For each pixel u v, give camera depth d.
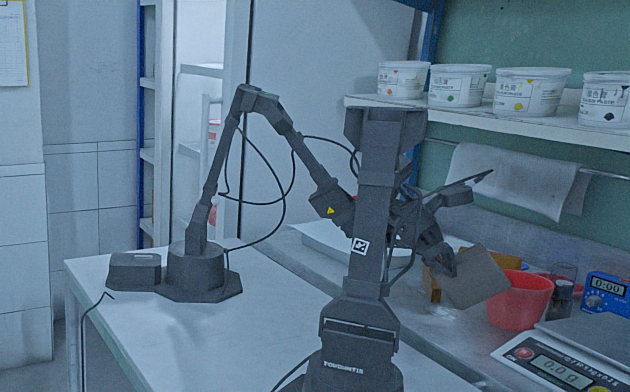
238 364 1.029
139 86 2.844
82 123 2.854
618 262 1.387
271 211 1.827
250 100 1.162
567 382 1.033
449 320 1.268
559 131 1.195
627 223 1.382
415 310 1.308
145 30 2.839
